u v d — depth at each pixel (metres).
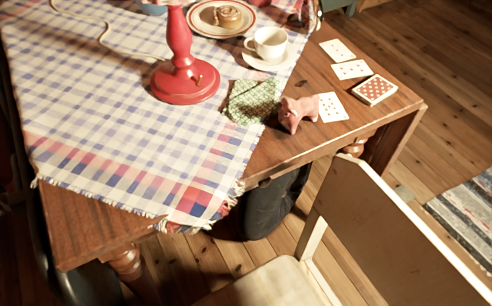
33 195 0.777
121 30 0.931
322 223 0.749
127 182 0.627
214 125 0.723
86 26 0.936
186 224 0.611
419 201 1.483
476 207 1.469
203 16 0.978
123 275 0.806
